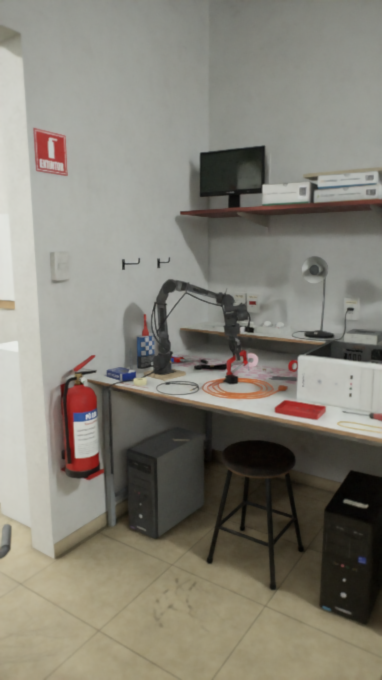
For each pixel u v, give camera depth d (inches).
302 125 99.68
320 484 109.56
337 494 74.45
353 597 69.48
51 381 80.78
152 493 88.62
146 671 62.20
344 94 94.19
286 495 106.92
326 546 70.49
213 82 109.40
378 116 91.41
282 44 99.42
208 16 107.50
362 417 66.66
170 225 103.60
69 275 80.07
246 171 99.08
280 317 109.08
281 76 100.55
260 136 105.13
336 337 95.55
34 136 73.20
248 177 99.09
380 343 89.17
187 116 104.75
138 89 91.18
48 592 76.72
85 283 84.93
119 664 63.27
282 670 62.27
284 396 76.45
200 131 109.36
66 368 83.24
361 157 94.23
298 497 106.03
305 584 78.33
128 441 99.12
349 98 93.80
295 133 100.74
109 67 84.54
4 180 155.92
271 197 93.49
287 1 97.53
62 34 75.68
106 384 85.01
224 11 105.34
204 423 123.75
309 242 102.66
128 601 74.67
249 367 95.45
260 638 67.44
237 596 75.66
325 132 97.31
